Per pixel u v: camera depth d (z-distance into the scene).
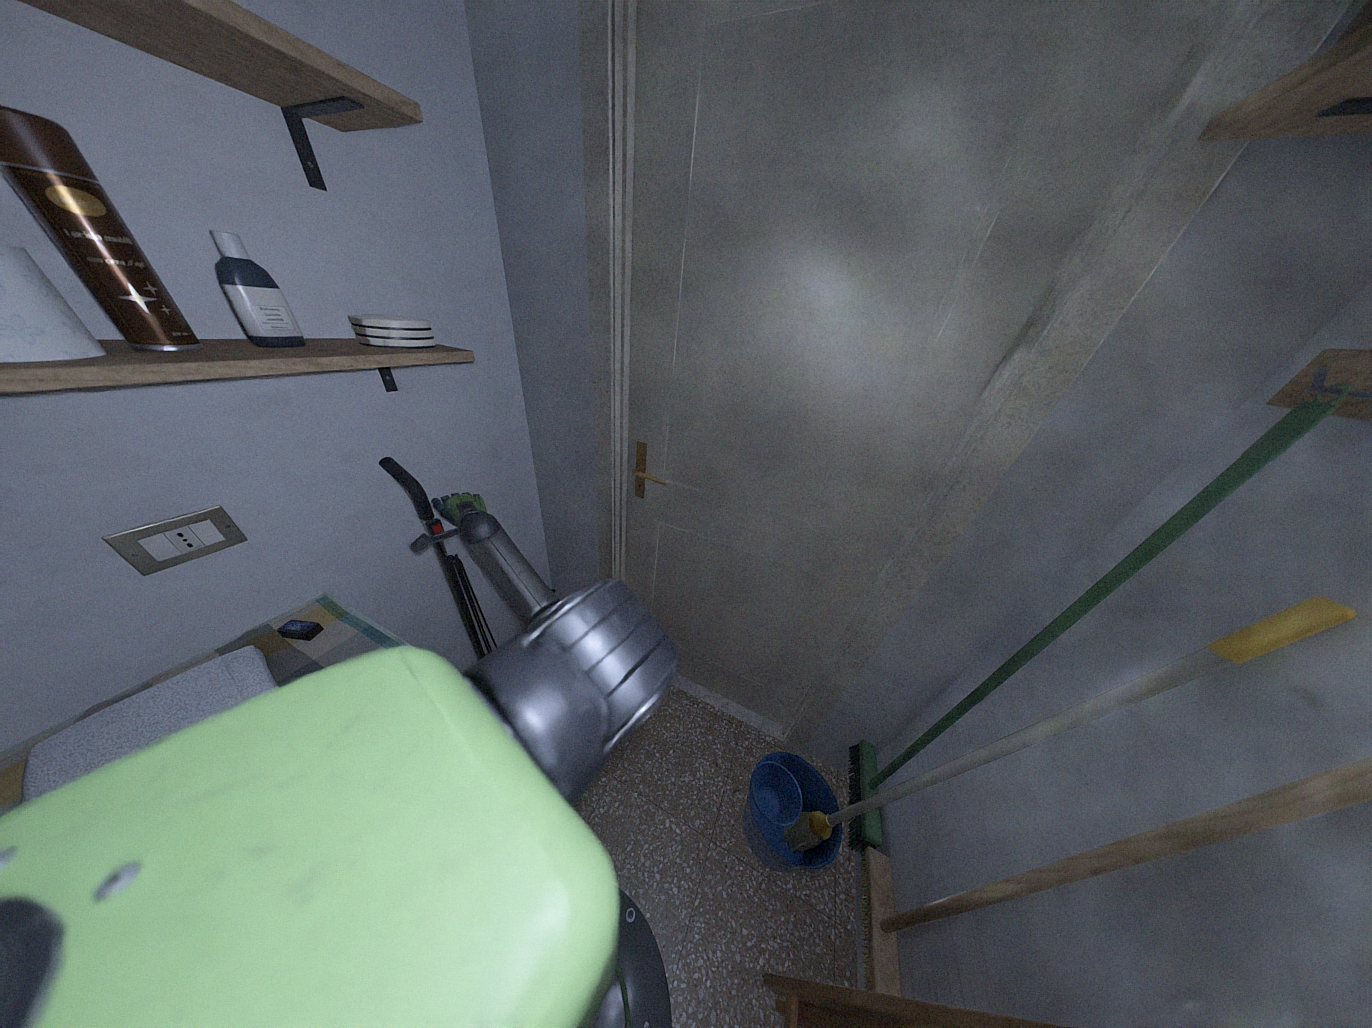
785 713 1.359
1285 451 0.424
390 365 0.557
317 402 0.644
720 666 1.391
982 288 0.577
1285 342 0.445
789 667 1.223
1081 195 0.492
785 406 0.805
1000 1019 0.424
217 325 0.515
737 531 1.038
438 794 0.115
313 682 0.143
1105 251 0.466
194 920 0.088
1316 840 0.317
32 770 0.422
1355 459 0.369
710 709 1.446
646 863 1.022
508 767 0.127
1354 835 0.300
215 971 0.082
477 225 0.802
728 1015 0.812
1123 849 0.414
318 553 0.719
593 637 0.218
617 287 0.798
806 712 1.197
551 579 1.544
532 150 0.728
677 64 0.609
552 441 1.120
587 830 0.122
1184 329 0.475
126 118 0.410
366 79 0.437
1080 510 0.617
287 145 0.522
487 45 0.673
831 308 0.679
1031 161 0.496
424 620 1.006
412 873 0.099
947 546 0.734
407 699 0.140
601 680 0.210
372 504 0.783
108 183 0.412
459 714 0.140
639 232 0.764
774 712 1.387
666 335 0.847
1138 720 0.479
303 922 0.089
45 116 0.371
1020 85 0.471
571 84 0.644
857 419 0.753
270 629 0.655
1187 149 0.406
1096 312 0.494
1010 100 0.480
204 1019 0.077
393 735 0.128
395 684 0.145
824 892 1.007
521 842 0.107
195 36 0.367
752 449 0.892
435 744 0.127
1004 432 0.603
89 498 0.464
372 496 0.778
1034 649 0.621
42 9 0.353
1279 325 0.441
